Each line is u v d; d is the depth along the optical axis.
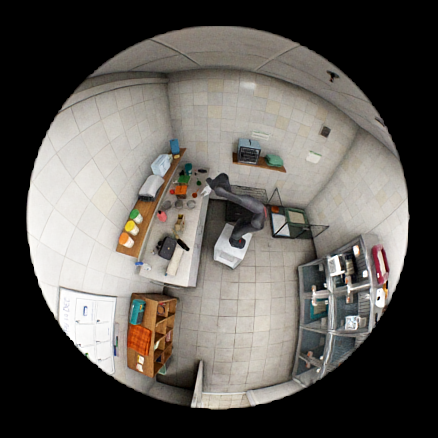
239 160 1.666
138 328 0.736
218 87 1.017
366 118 0.319
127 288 0.898
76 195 0.403
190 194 1.765
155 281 1.532
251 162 1.671
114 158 0.674
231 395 0.577
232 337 1.389
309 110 1.015
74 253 0.387
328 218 1.961
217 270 2.040
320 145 1.415
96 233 0.594
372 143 0.639
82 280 0.410
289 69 0.380
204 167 2.190
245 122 1.423
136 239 0.869
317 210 2.345
